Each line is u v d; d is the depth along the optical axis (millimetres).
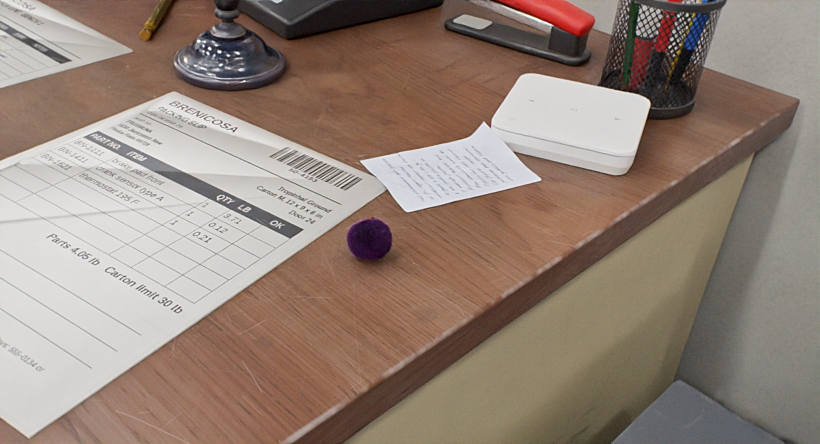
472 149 617
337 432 404
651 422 666
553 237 527
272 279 473
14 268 464
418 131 637
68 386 394
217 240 498
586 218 548
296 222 519
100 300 446
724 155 649
